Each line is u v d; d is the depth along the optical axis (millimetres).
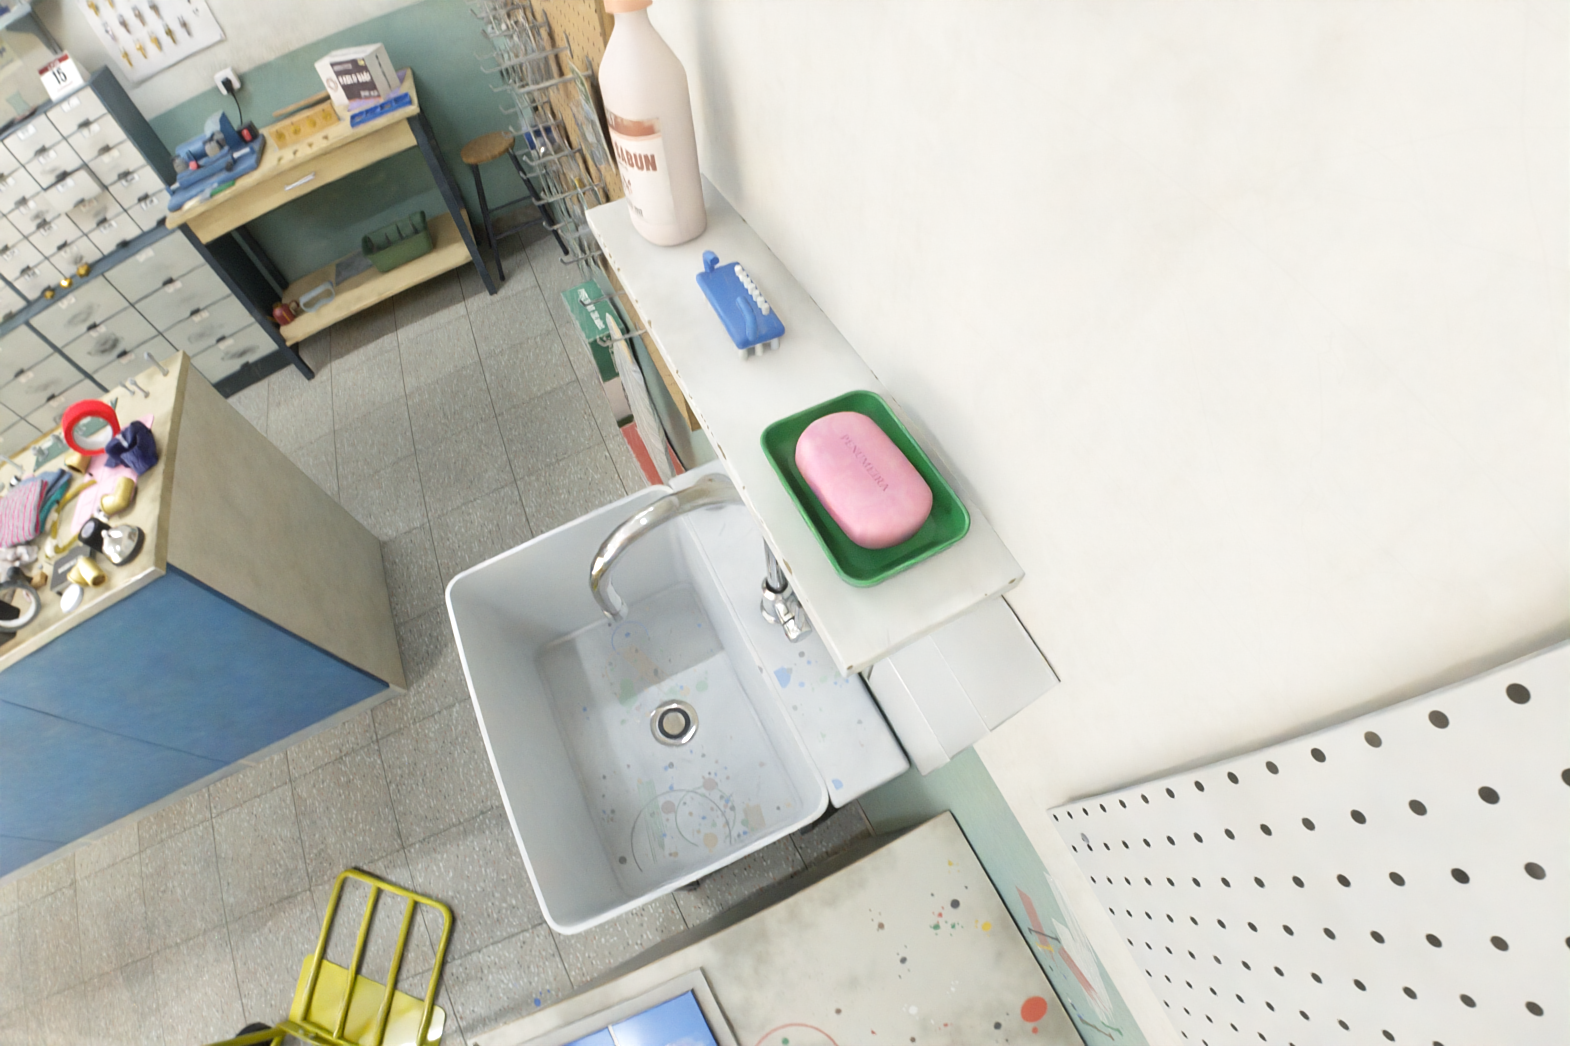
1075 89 171
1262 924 223
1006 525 345
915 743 727
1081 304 219
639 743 1104
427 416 2185
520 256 2615
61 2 1097
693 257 482
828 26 267
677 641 1193
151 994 1252
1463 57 76
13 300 1527
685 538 1036
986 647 432
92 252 1611
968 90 213
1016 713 430
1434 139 90
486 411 2181
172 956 1309
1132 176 170
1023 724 431
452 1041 1267
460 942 1383
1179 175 155
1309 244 129
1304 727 193
